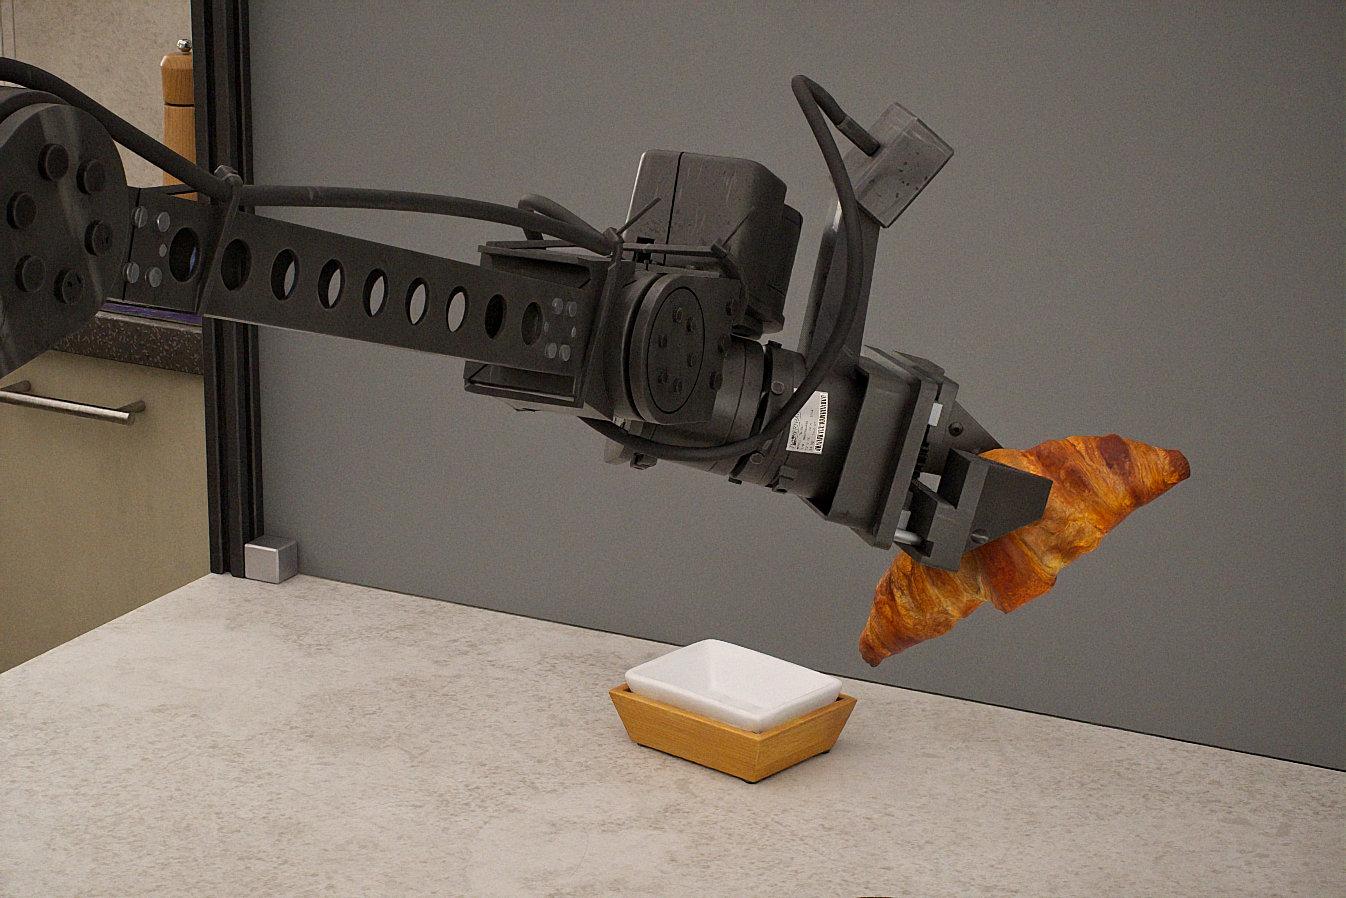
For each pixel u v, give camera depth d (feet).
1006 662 6.528
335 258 3.149
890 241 6.405
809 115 3.932
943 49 6.241
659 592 6.891
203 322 7.173
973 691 6.583
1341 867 5.776
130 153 10.949
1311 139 5.933
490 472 7.022
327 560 7.304
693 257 3.966
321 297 3.318
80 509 8.874
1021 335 6.321
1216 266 6.087
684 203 3.989
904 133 3.966
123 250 2.690
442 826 5.917
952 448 4.050
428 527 7.142
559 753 6.281
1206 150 6.036
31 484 8.945
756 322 4.069
